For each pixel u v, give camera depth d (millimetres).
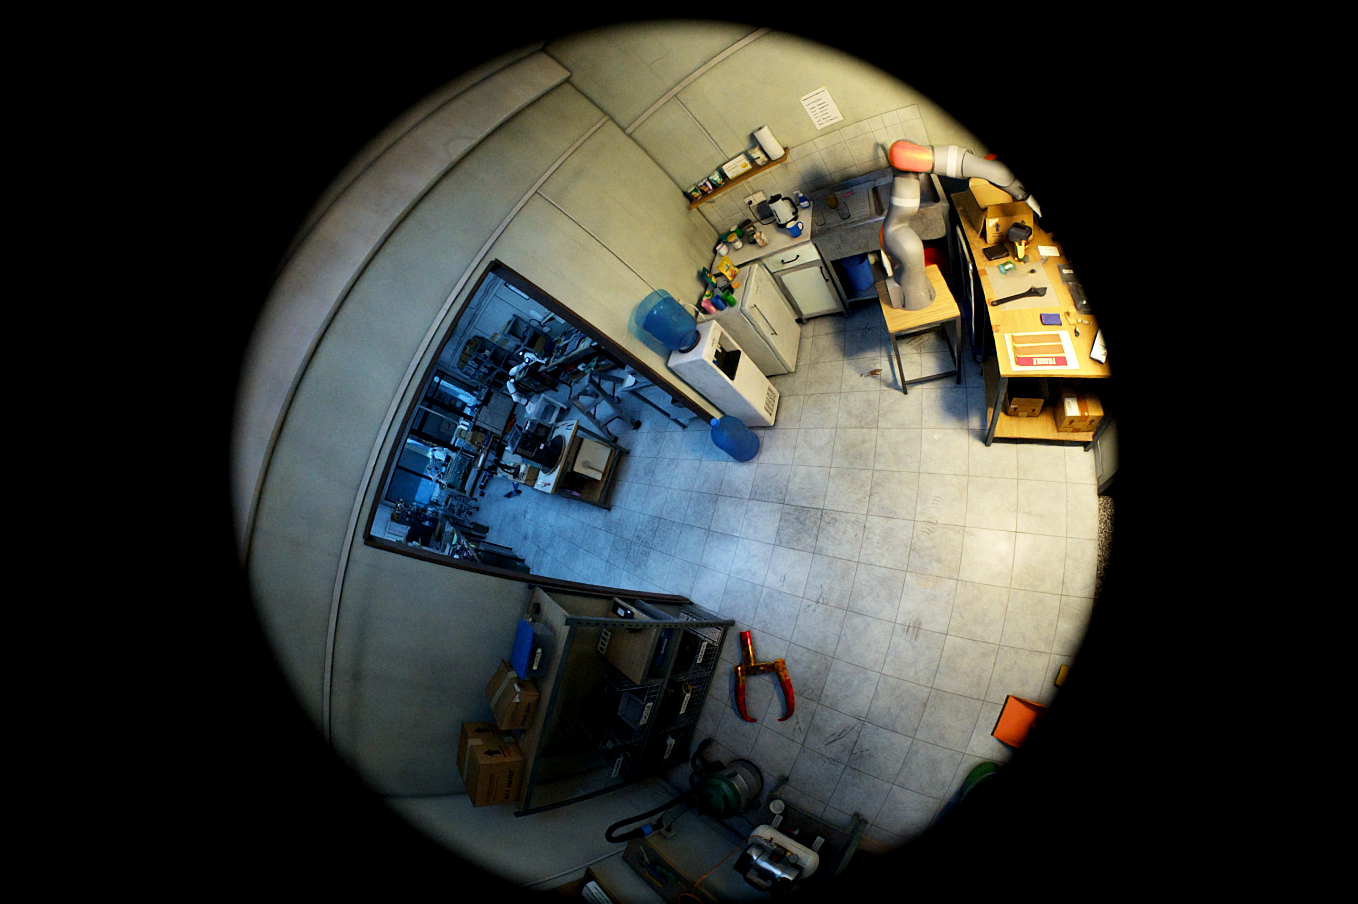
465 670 1302
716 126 1576
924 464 1658
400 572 1119
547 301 1580
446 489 8015
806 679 1674
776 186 1914
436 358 1194
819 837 998
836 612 1727
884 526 1717
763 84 1198
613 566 3242
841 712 1455
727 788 1368
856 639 1585
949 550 1410
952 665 1177
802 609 1876
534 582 1585
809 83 1101
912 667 1315
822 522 2002
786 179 1829
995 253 954
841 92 1084
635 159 1836
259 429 646
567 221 1562
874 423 1968
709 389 2259
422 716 1111
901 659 1372
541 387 6571
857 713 1395
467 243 1209
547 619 1381
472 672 1327
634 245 1915
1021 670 915
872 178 1542
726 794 1338
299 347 732
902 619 1457
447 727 1193
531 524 4957
